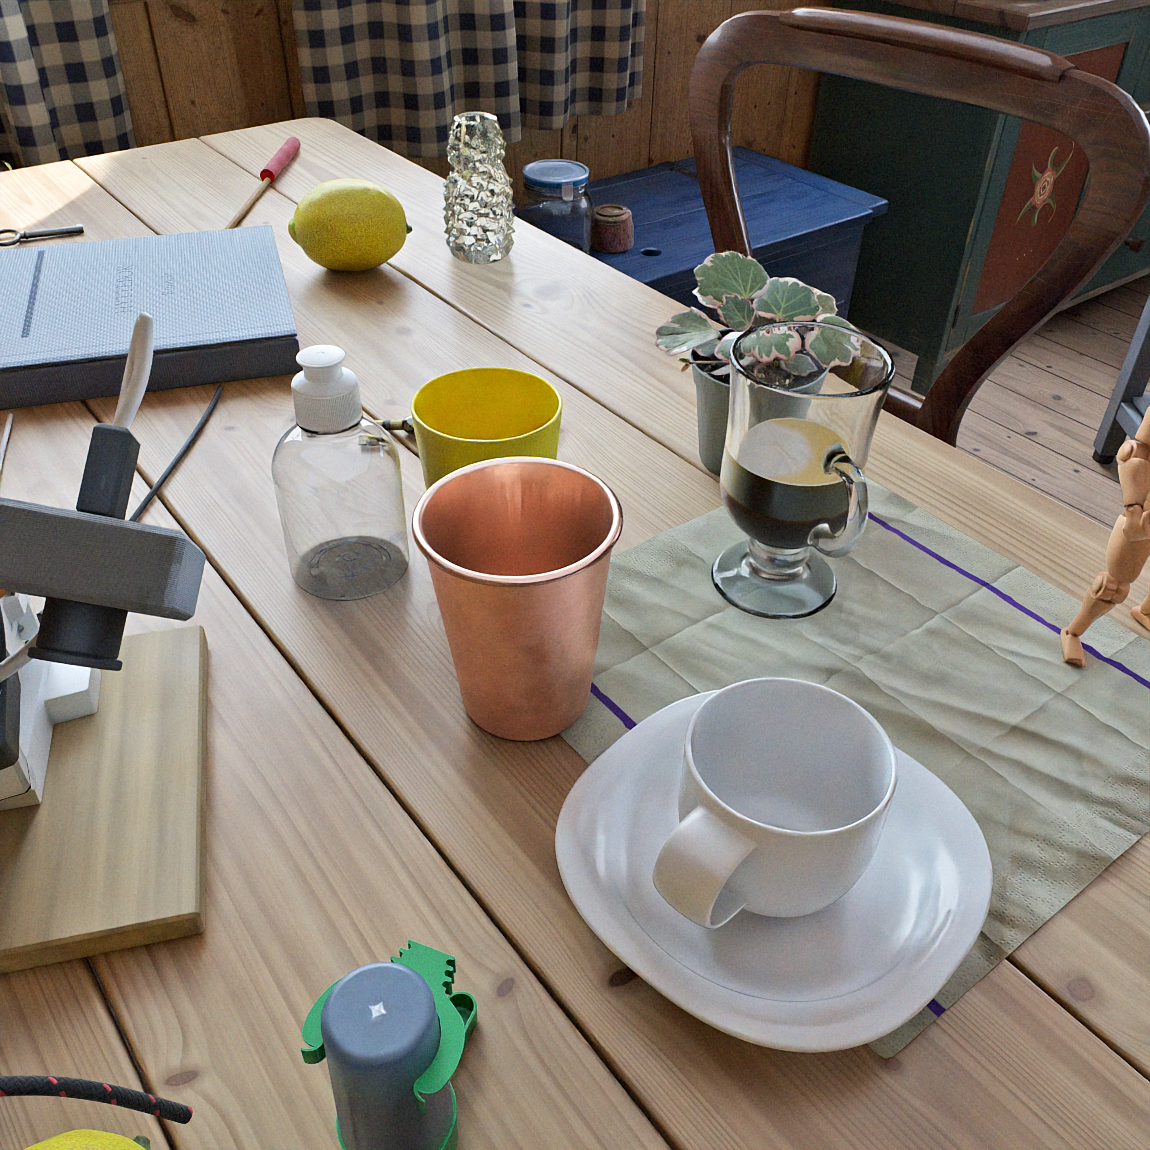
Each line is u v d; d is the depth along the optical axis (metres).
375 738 0.493
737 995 0.377
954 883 0.413
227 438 0.694
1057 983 0.402
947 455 0.691
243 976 0.400
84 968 0.402
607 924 0.394
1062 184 2.165
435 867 0.439
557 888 0.432
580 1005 0.393
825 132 2.228
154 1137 0.355
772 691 0.423
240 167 1.113
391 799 0.466
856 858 0.379
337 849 0.445
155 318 0.764
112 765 0.460
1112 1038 0.386
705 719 0.414
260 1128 0.357
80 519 0.195
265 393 0.741
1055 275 0.927
